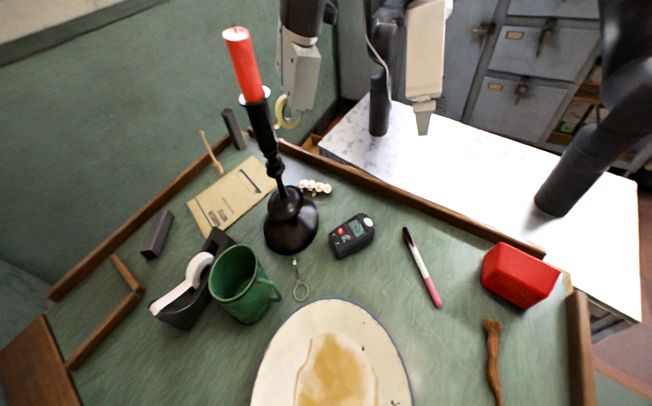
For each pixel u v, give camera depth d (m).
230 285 0.403
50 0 0.610
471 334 0.343
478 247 0.421
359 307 0.366
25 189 0.662
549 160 0.783
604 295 0.532
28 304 0.596
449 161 0.838
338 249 0.423
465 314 0.360
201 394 0.341
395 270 0.414
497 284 0.353
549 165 0.771
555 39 1.143
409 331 0.356
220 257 0.366
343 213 0.503
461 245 0.427
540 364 0.314
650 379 0.855
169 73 0.893
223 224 0.520
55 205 0.723
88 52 0.695
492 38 1.287
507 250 0.335
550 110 1.306
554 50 1.166
